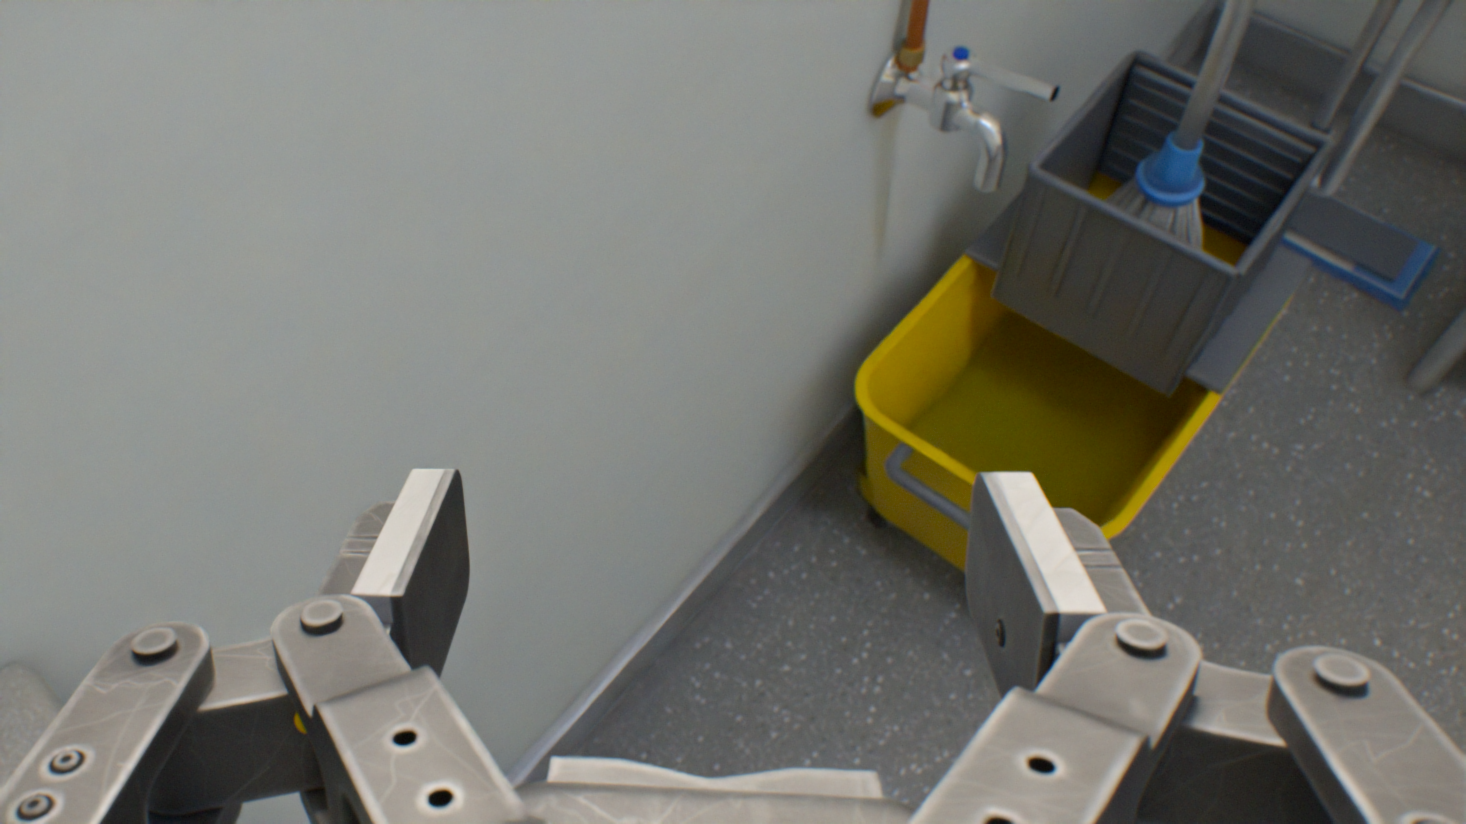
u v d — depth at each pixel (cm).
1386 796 9.8
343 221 61.9
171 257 54.6
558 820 10.7
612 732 143.9
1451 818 9.6
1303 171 116.0
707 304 102.5
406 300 69.8
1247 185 122.3
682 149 84.2
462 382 79.6
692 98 81.3
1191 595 141.3
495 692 116.4
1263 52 180.1
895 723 139.2
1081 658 12.1
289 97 54.5
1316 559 140.8
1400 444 146.7
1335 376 153.4
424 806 10.1
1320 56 173.2
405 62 58.8
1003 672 14.9
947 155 127.4
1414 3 158.6
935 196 132.1
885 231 126.2
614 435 103.4
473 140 66.2
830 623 146.9
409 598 14.6
